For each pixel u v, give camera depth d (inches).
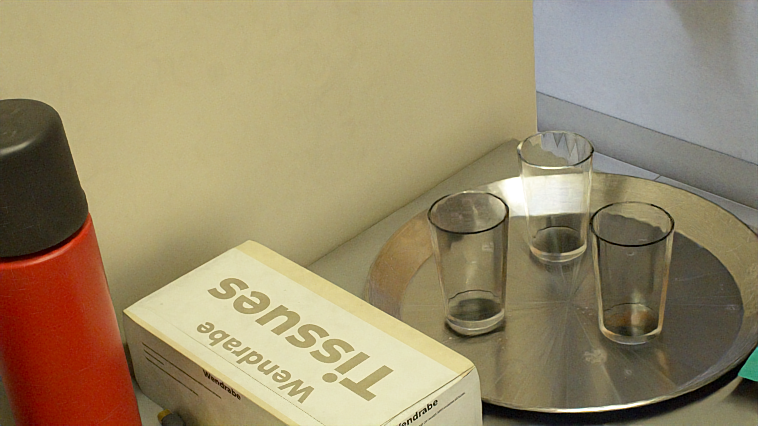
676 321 38.20
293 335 34.65
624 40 97.50
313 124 40.80
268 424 32.46
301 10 38.93
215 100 37.65
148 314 36.04
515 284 40.43
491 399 34.66
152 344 35.58
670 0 92.97
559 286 40.14
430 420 32.24
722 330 37.66
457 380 32.57
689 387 34.34
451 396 32.54
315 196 41.90
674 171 99.43
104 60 34.49
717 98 93.82
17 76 32.78
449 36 44.10
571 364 37.01
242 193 39.57
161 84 36.09
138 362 36.87
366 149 42.92
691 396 35.49
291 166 40.70
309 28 39.39
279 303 35.91
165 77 36.11
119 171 36.00
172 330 35.33
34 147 28.84
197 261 39.14
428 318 39.39
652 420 34.84
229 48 37.41
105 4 33.97
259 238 40.69
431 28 43.32
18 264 29.81
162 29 35.52
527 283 40.42
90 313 31.28
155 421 36.62
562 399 35.81
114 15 34.27
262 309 35.75
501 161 46.75
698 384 34.41
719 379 35.97
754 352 34.95
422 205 44.78
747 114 92.58
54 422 32.14
